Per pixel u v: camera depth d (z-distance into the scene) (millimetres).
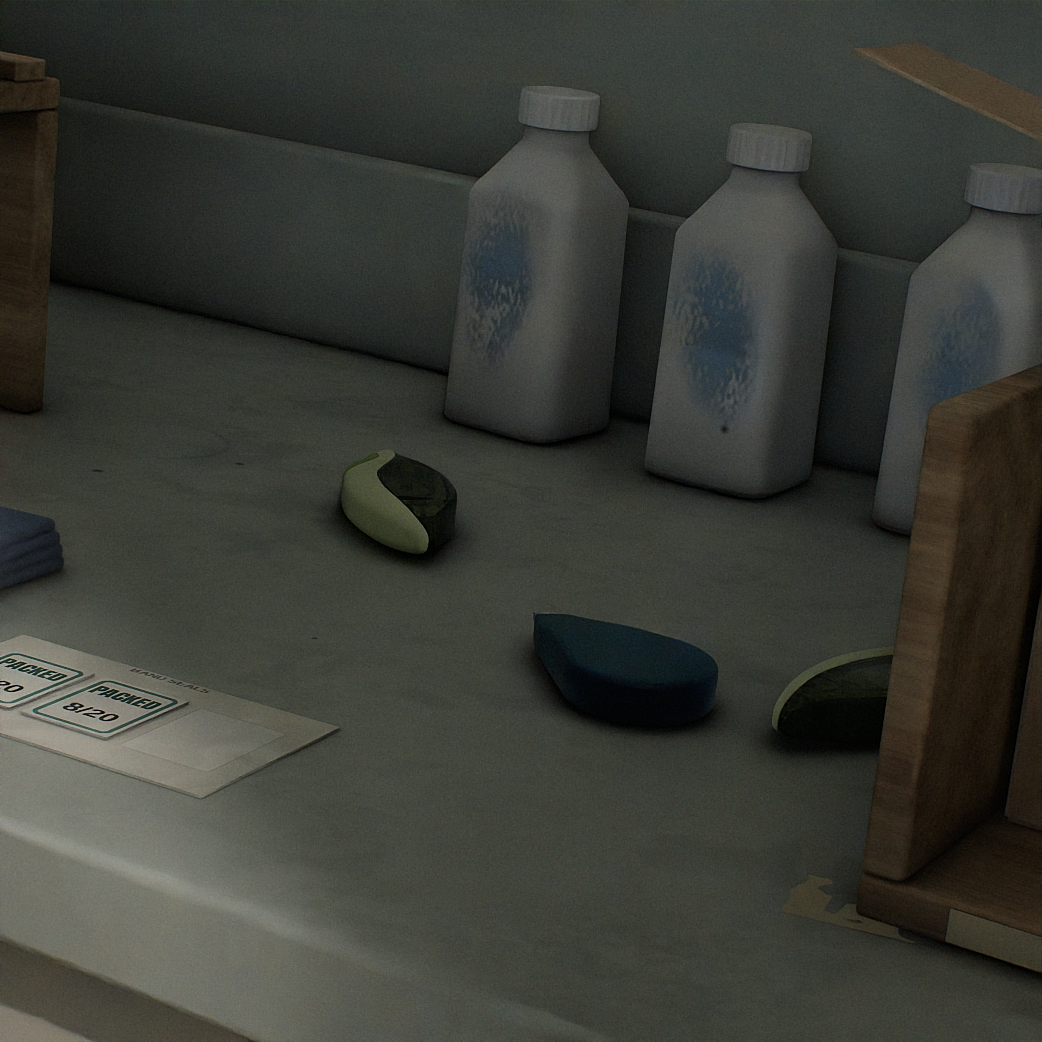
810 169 1160
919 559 656
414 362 1237
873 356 1117
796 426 1078
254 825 701
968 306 1007
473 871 687
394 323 1239
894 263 1108
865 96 1140
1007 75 1106
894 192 1141
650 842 717
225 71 1312
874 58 705
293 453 1068
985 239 1011
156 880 665
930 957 664
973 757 701
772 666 871
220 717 773
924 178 1133
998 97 713
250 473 1033
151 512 968
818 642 900
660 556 980
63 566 897
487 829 715
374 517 952
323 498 1009
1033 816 727
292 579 909
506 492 1044
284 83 1295
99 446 1048
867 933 674
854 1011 630
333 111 1283
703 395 1067
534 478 1068
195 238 1290
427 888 674
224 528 958
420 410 1159
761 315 1049
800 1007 630
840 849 726
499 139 1238
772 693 845
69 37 1358
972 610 673
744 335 1053
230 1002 659
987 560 675
